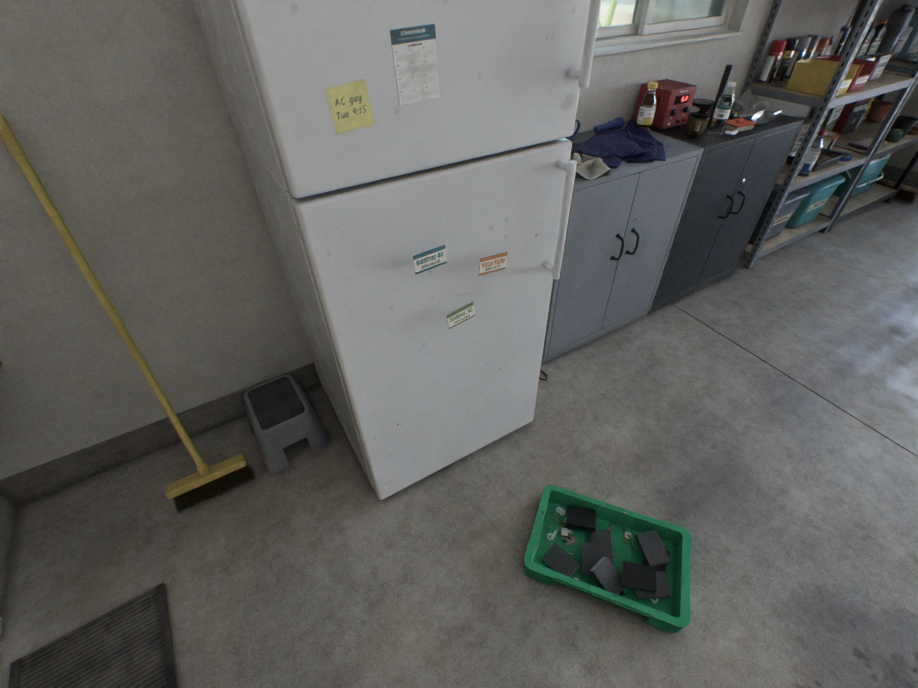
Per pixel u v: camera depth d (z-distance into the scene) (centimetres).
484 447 183.7
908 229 317.8
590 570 141.2
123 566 149.8
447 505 164.8
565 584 142.7
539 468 176.0
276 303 175.0
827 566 147.1
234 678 126.4
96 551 153.7
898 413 194.3
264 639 133.4
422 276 112.0
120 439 172.8
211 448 184.9
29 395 147.4
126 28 111.0
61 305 137.5
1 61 103.5
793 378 210.6
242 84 88.3
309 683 125.3
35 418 152.5
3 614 139.3
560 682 124.8
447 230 107.9
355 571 147.7
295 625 136.1
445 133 93.3
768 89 237.6
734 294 261.5
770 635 132.6
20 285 129.3
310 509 164.2
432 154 94.5
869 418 192.4
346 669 127.6
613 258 196.6
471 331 134.0
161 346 161.0
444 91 88.1
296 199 88.0
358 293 104.9
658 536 148.4
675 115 202.3
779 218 275.0
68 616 138.7
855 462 176.3
